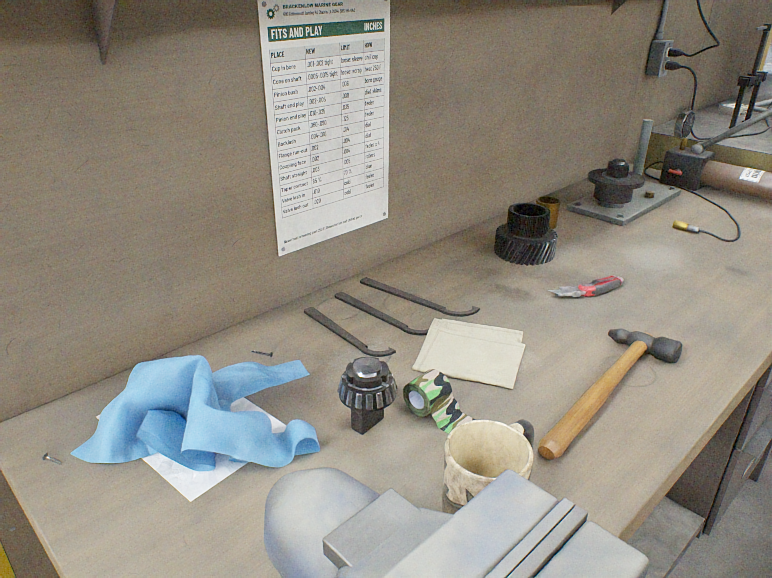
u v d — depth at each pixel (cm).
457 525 41.8
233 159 97.7
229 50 90.8
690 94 226.1
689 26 205.3
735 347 103.7
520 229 131.0
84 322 89.6
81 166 81.8
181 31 84.9
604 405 89.9
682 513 162.2
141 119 85.2
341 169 114.1
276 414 87.9
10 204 77.3
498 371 96.6
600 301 117.7
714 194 173.1
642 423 86.4
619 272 128.9
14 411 86.8
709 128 209.7
